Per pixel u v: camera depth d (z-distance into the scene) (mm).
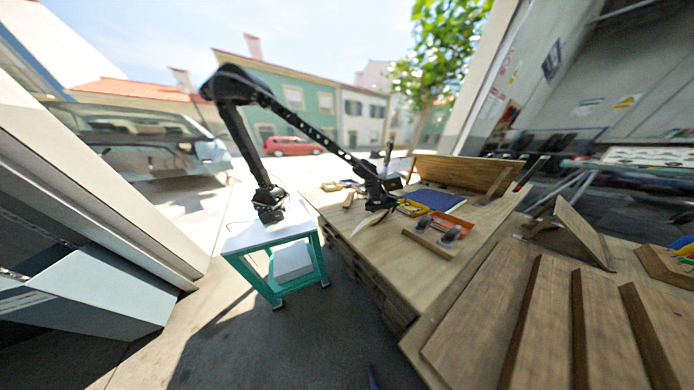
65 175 461
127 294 551
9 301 359
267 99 317
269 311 720
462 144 1843
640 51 2556
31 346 592
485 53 1429
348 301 767
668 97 2506
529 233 711
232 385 501
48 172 440
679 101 2454
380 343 608
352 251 669
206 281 870
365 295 798
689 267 515
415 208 577
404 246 370
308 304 752
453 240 327
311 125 353
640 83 2639
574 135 3085
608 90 2880
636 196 2326
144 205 691
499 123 2431
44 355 567
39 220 477
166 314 661
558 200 763
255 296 788
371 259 328
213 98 303
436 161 740
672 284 506
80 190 488
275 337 624
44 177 441
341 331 646
